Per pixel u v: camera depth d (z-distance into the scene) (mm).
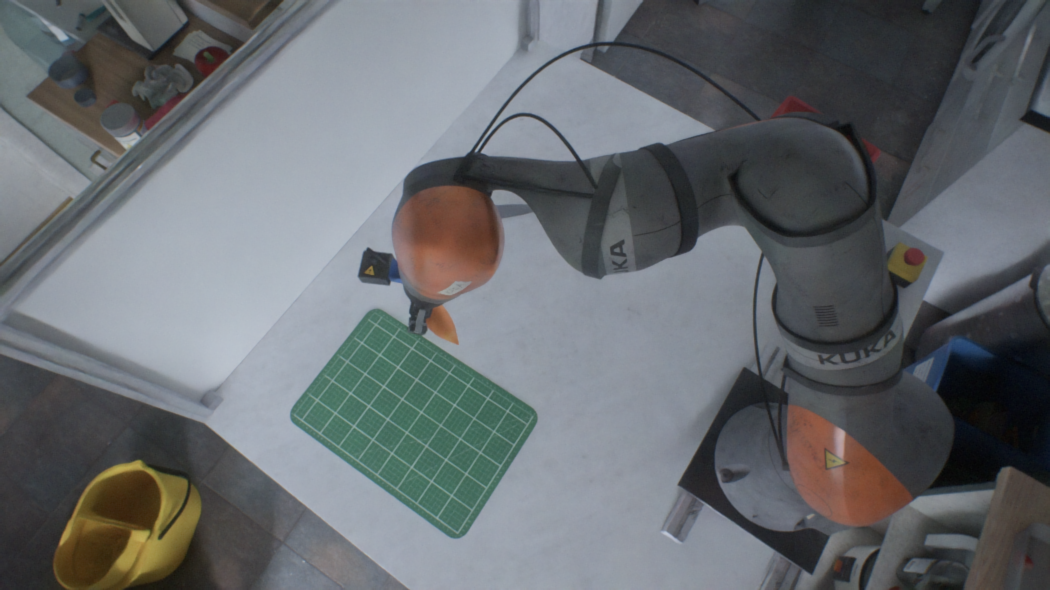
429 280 664
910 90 2595
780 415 814
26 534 1927
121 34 1527
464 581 1143
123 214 848
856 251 576
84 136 1492
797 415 789
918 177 2107
